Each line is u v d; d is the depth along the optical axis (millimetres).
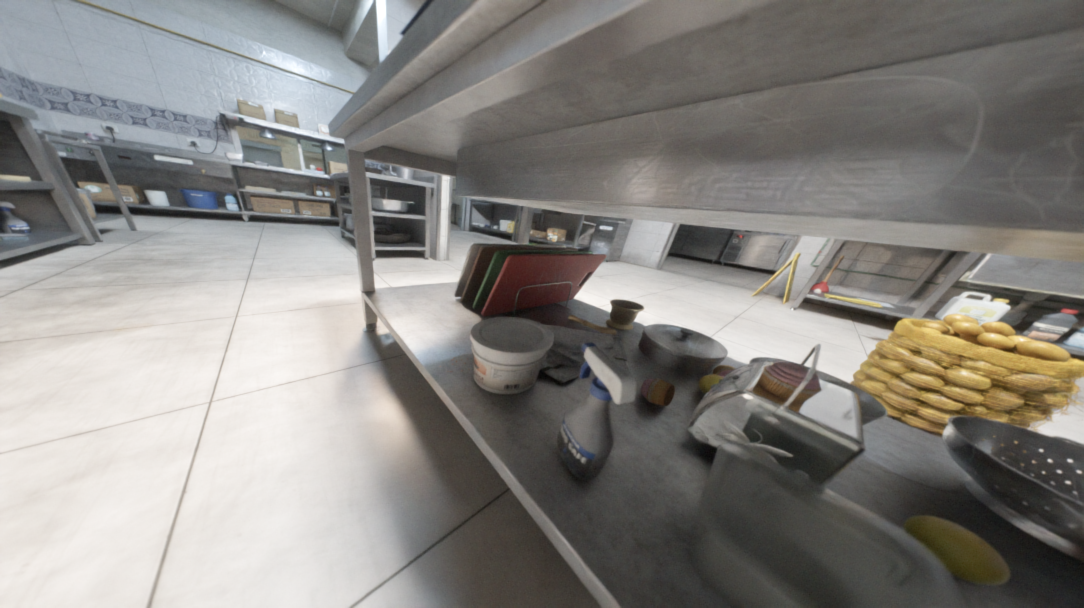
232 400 624
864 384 936
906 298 2131
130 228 2165
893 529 337
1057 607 278
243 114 3165
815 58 217
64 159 2550
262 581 346
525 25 207
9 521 373
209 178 3339
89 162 2789
